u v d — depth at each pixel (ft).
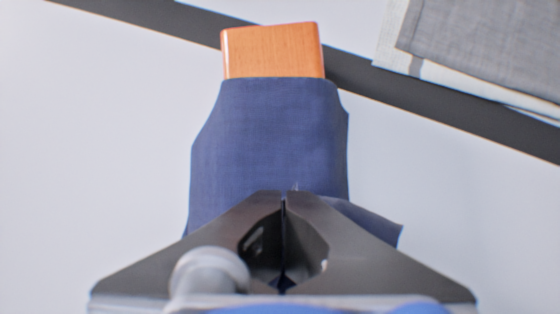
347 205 0.573
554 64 0.800
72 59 0.907
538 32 0.815
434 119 0.835
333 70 0.861
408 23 0.833
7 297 0.847
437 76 0.825
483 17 0.827
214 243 0.372
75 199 0.864
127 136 0.874
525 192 0.804
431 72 0.825
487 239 0.798
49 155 0.881
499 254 0.792
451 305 0.278
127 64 0.895
